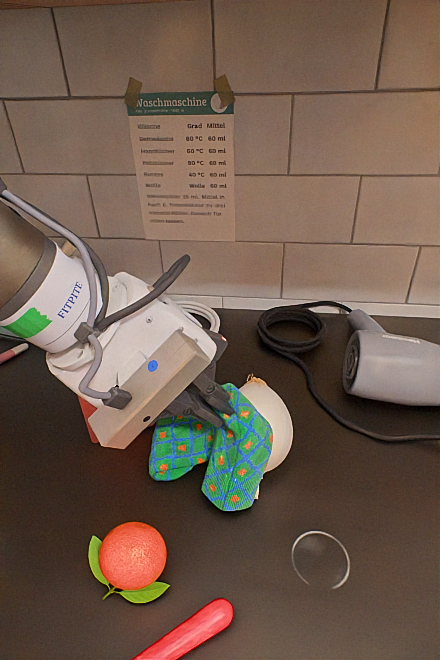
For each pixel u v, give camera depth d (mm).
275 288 710
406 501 430
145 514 428
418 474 456
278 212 635
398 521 413
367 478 453
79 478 466
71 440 510
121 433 282
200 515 425
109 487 455
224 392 398
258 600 360
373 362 489
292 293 711
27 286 242
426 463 467
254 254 680
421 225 617
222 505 405
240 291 723
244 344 656
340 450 485
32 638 343
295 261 677
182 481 458
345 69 522
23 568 389
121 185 645
